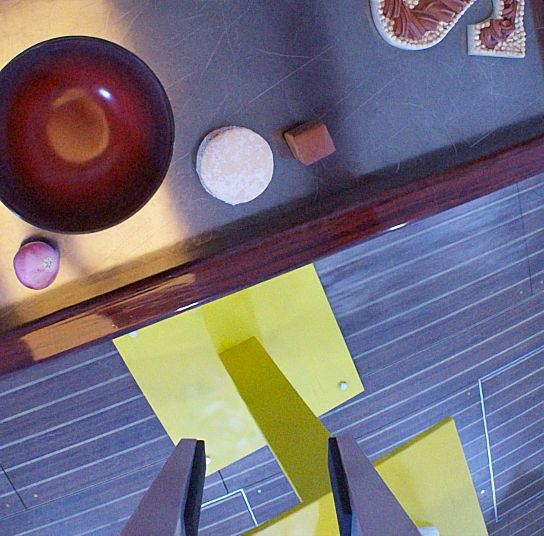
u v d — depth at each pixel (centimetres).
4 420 136.5
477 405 178.7
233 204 45.7
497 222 164.8
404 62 49.1
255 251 44.8
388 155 50.6
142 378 143.0
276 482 163.3
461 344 170.9
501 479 191.1
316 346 154.9
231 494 160.4
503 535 199.4
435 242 160.0
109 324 42.8
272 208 48.7
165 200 46.0
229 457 155.3
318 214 46.4
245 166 44.3
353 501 12.2
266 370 132.2
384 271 157.4
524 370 181.6
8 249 43.2
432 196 48.2
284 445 106.7
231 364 140.5
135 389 144.7
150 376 143.5
